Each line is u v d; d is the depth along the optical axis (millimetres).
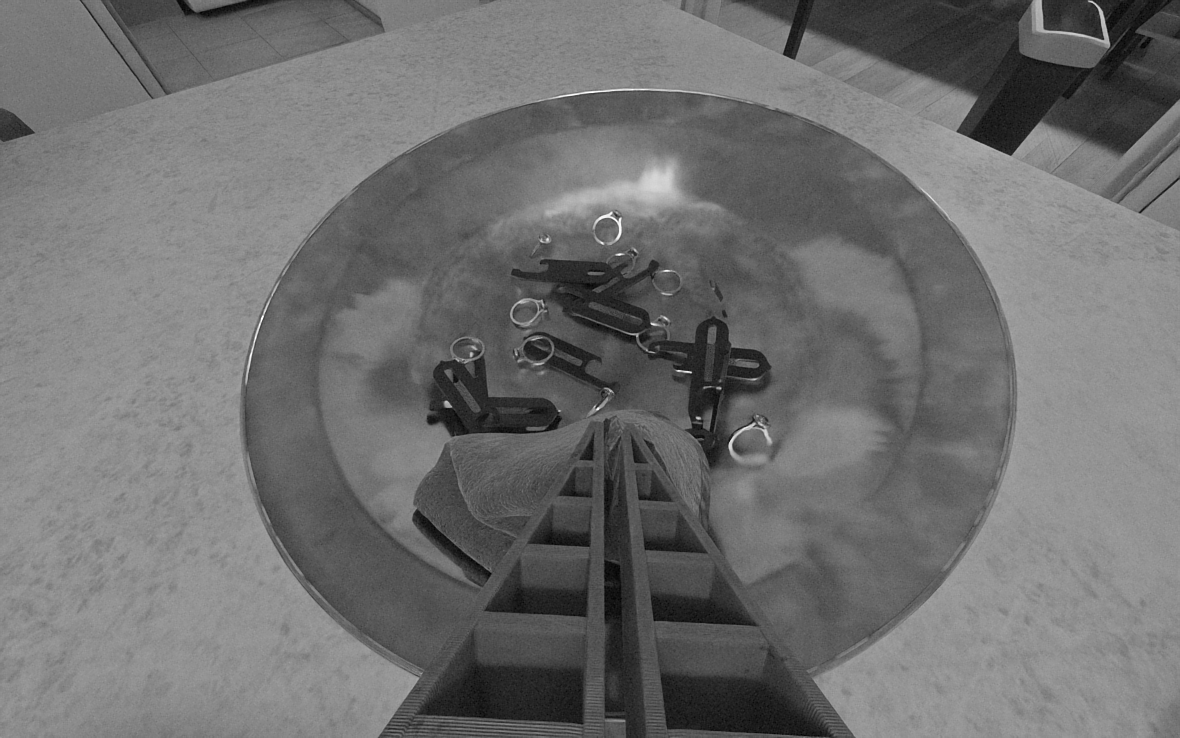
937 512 172
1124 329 332
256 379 228
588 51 564
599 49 567
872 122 481
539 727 56
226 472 267
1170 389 305
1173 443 283
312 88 508
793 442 218
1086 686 215
